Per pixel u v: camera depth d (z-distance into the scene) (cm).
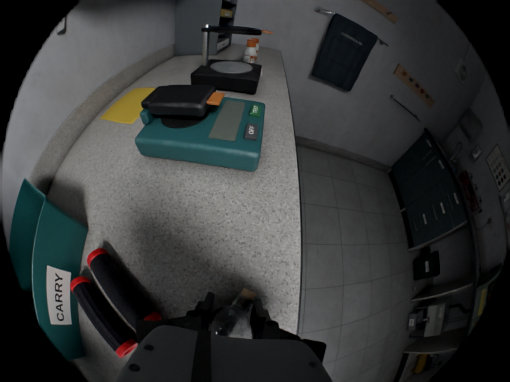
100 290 10.6
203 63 34.6
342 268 101.1
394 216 137.4
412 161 127.7
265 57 64.9
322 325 76.7
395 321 73.8
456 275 52.7
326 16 55.2
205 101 19.3
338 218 123.4
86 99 20.0
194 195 20.8
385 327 71.8
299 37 74.1
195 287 15.0
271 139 29.2
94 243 13.6
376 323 75.4
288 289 16.6
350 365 53.9
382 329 71.1
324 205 127.6
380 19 40.4
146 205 18.6
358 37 57.8
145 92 33.2
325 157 159.4
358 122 126.7
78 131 21.0
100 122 25.1
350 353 61.4
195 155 21.0
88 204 15.8
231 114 24.1
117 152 21.8
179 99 18.5
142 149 20.1
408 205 130.2
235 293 15.5
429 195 99.9
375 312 81.4
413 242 110.8
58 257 6.7
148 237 16.6
